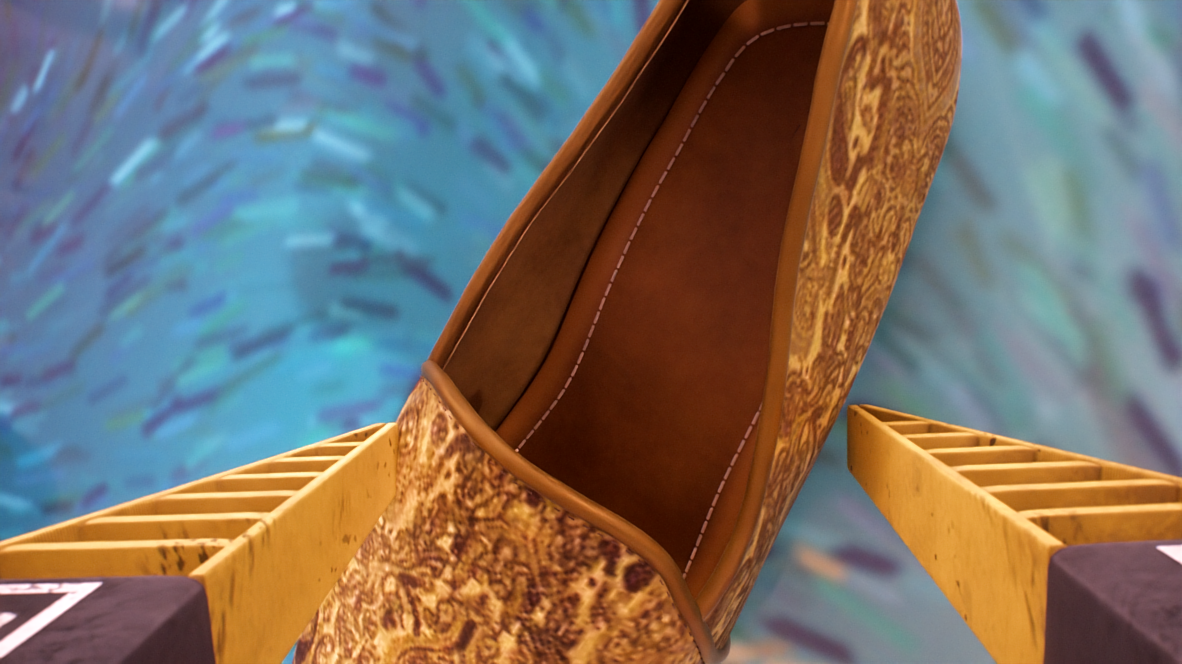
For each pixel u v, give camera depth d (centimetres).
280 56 26.8
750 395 18.6
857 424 16.3
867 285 16.0
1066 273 18.0
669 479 19.7
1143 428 17.4
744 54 18.9
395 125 24.9
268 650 10.7
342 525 13.7
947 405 18.8
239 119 27.3
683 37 18.7
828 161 14.0
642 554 14.4
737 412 18.8
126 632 8.0
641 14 22.1
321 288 25.7
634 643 15.1
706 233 19.0
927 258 19.1
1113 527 10.0
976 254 18.7
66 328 30.1
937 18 14.9
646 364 19.7
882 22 13.7
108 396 29.1
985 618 10.7
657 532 20.0
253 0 27.3
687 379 19.2
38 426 30.4
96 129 29.9
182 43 28.5
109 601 8.6
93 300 29.6
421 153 24.5
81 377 29.7
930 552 12.6
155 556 10.3
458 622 16.0
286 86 26.6
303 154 26.2
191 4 28.4
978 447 13.3
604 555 14.5
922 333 19.1
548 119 23.0
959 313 18.8
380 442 16.0
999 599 10.2
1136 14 17.7
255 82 27.1
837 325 15.7
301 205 26.2
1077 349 17.9
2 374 31.4
